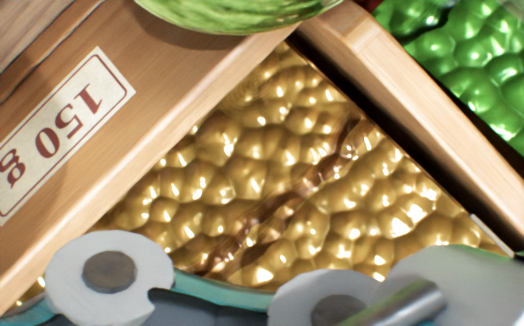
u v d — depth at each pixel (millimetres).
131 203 248
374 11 241
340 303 57
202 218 239
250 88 246
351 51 201
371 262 220
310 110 238
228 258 233
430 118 203
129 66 215
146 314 56
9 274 204
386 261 219
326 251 225
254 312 57
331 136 233
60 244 207
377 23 200
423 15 236
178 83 204
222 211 238
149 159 206
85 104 216
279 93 242
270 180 236
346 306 57
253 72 247
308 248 227
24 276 207
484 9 231
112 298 57
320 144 234
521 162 267
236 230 235
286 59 245
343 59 223
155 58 212
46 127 219
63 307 56
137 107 207
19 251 205
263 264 229
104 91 215
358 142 230
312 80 240
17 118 227
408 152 276
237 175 239
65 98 220
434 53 232
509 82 224
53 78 227
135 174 207
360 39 200
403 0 239
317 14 187
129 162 203
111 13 227
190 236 239
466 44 230
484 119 223
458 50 230
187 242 239
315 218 228
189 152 246
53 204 206
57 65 228
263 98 243
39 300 59
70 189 206
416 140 234
